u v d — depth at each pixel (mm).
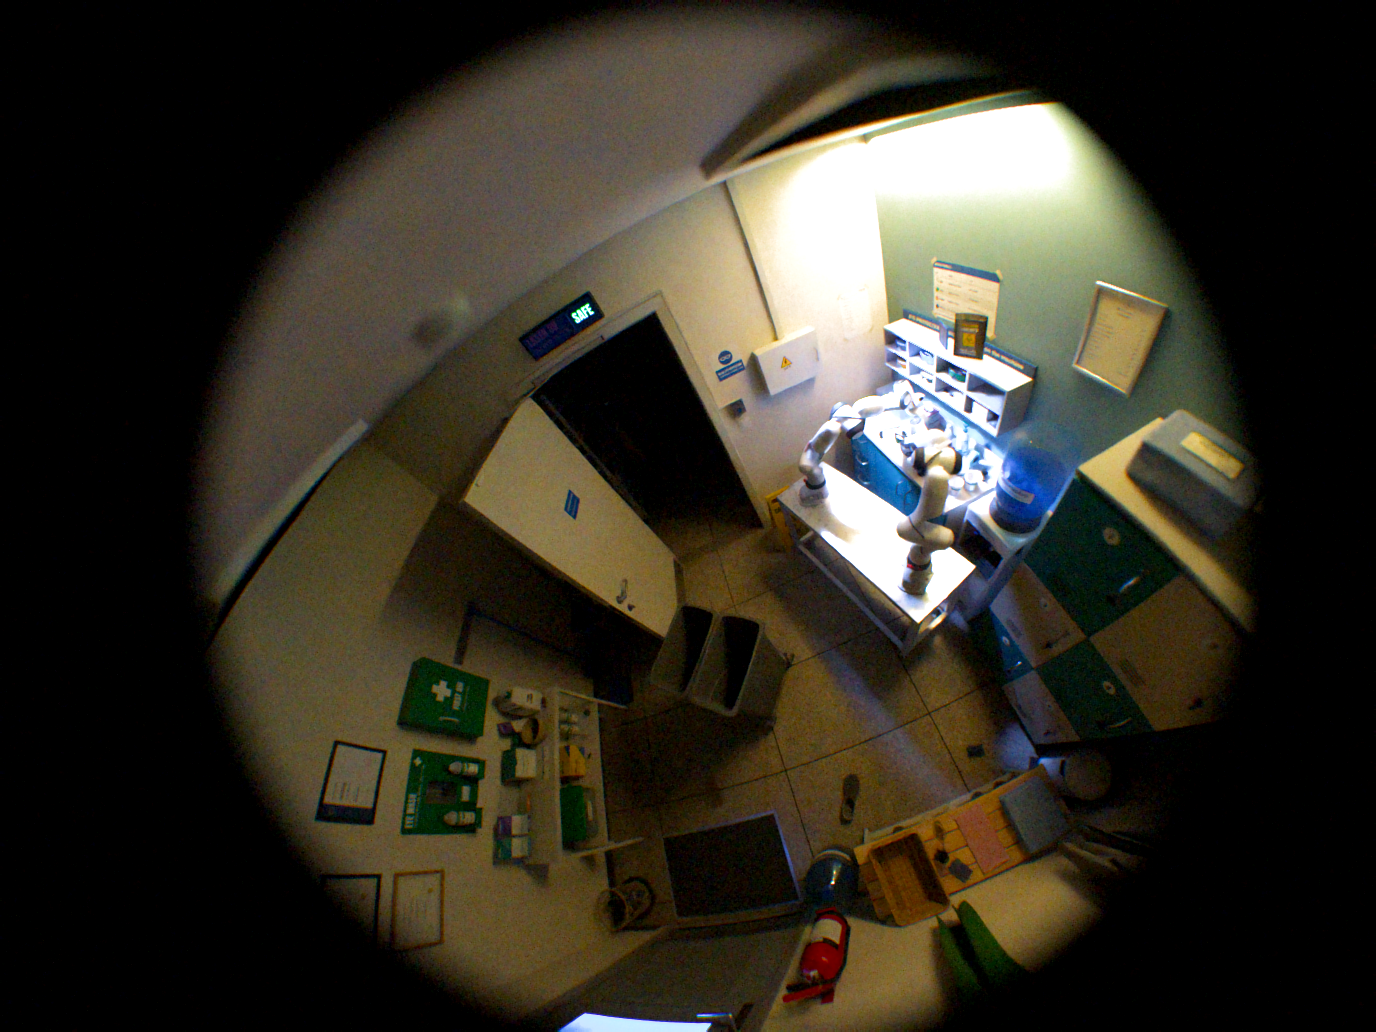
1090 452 965
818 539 2802
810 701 2076
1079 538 774
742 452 2427
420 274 197
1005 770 1335
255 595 786
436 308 348
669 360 6419
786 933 1137
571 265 1318
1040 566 994
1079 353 828
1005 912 660
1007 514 1276
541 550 1436
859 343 1976
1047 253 748
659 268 1435
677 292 1543
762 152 430
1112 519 636
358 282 128
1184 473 462
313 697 872
